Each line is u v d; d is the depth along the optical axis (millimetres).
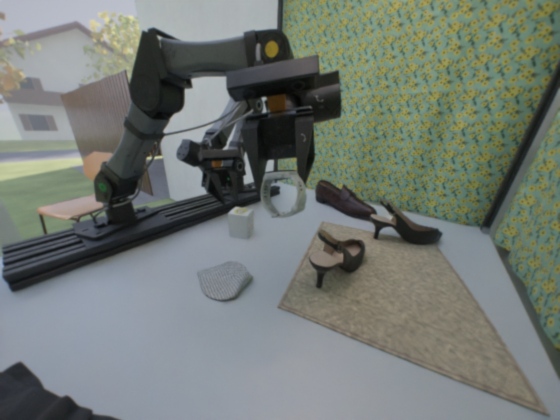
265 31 307
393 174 834
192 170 2578
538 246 428
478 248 576
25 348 281
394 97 758
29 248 437
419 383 258
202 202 748
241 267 456
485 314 357
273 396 241
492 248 578
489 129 621
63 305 350
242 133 279
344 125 900
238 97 279
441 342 306
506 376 264
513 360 284
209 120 2092
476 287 426
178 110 439
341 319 339
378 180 881
